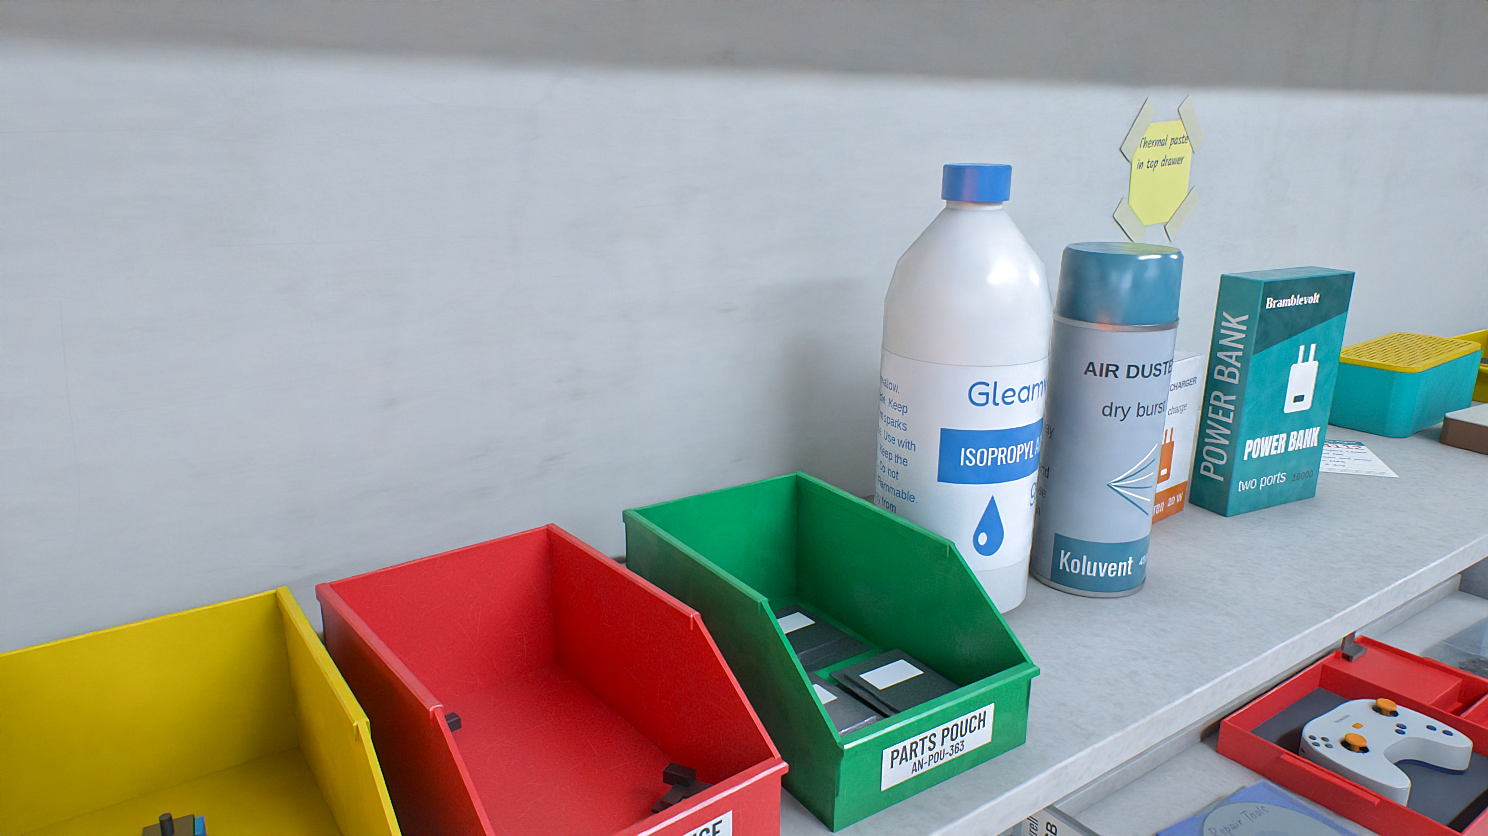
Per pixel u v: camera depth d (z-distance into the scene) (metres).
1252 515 0.696
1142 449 0.551
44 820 0.381
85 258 0.390
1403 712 1.006
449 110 0.456
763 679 0.410
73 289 0.390
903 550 0.484
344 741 0.343
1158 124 0.761
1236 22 0.788
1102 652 0.516
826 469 0.646
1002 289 0.492
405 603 0.437
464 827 0.324
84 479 0.407
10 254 0.377
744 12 0.532
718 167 0.545
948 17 0.616
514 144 0.477
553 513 0.536
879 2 0.582
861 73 0.587
